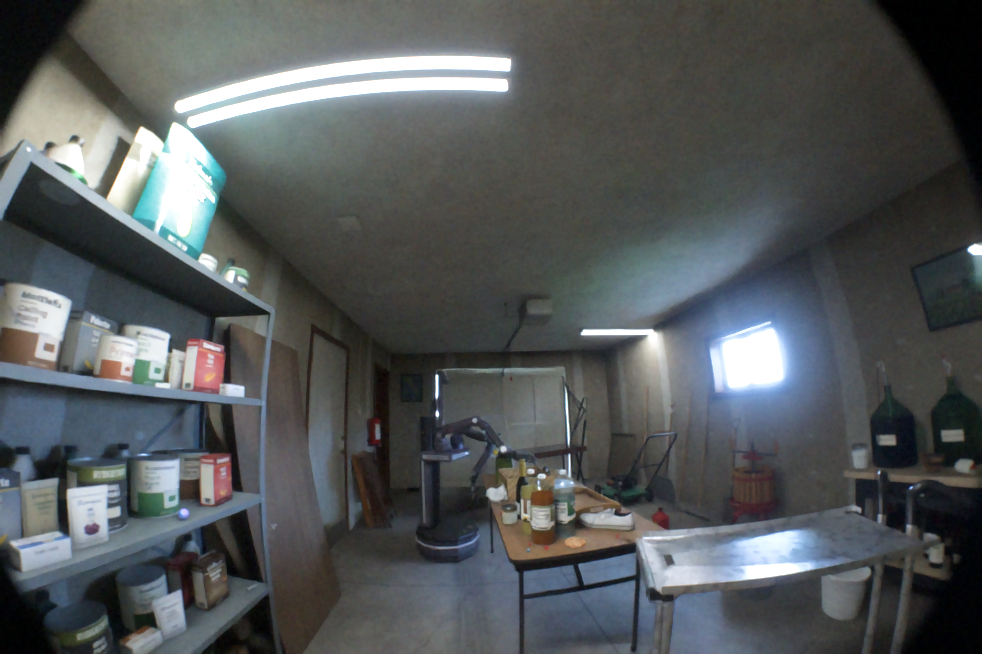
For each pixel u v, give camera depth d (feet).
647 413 13.991
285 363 6.108
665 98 2.861
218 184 3.054
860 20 1.172
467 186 4.685
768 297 7.172
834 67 1.758
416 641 4.327
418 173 4.322
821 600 3.155
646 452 13.875
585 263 7.448
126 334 2.100
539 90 2.964
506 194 4.907
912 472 2.512
